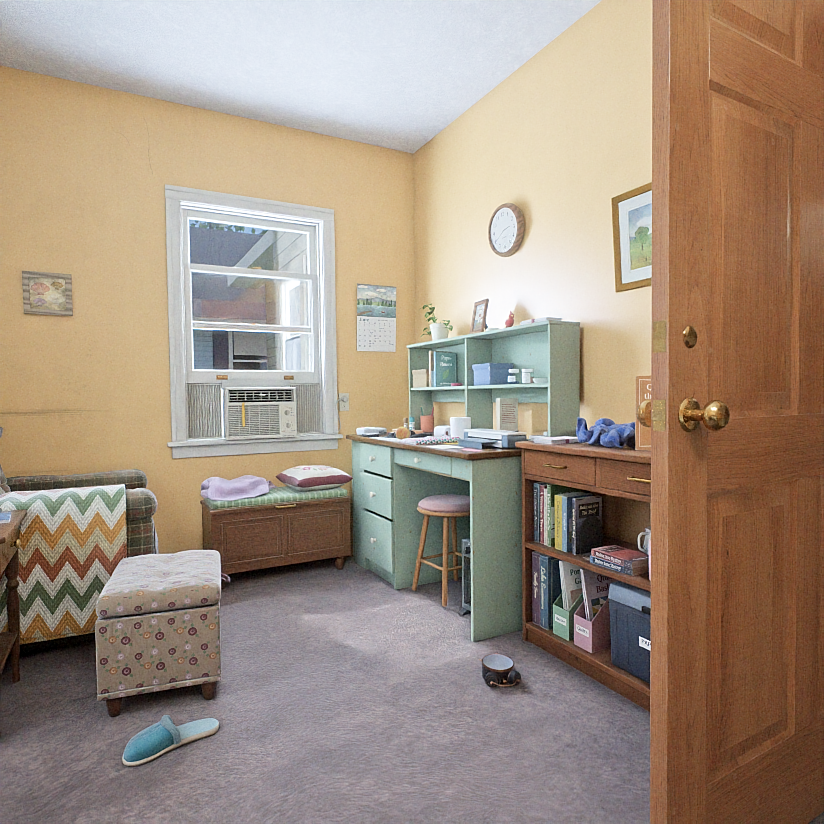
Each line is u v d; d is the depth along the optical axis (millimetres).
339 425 3592
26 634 2024
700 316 1025
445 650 2173
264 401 3332
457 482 3014
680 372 1000
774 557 1171
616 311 2307
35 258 2817
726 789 1103
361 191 3622
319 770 1487
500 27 2495
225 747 1589
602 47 2334
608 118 2317
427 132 3487
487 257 3080
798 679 1230
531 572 2248
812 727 1265
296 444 3449
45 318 2843
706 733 1078
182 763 1522
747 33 1090
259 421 3276
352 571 3162
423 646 2210
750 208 1098
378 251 3689
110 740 1628
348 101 3108
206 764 1517
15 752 1578
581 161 2454
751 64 1086
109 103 2951
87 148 2910
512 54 2695
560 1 2334
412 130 3458
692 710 1042
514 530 2322
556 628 2128
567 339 2418
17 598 1965
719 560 1077
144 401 3063
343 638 2292
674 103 974
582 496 2110
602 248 2363
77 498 2112
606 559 1894
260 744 1601
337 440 3573
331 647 2212
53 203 2847
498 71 2836
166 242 3080
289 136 3397
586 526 2060
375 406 3706
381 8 2363
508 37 2566
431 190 3590
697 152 1009
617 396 2314
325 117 3283
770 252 1136
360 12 2386
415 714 1741
